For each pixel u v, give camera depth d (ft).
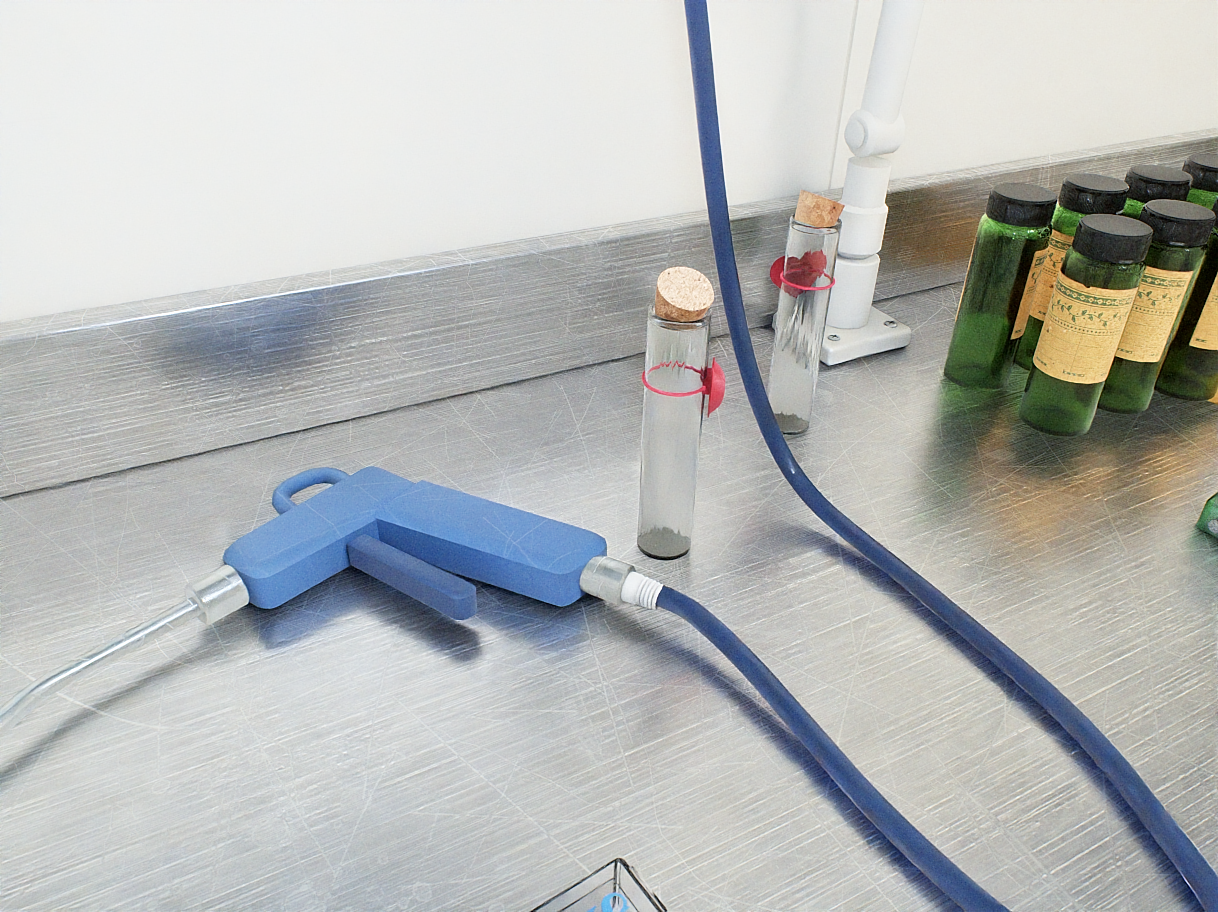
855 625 1.124
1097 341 1.398
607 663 1.063
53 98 1.148
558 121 1.469
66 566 1.180
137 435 1.335
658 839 0.878
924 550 1.246
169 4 1.156
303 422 1.446
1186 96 2.156
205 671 1.039
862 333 1.700
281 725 0.979
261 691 1.017
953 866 0.862
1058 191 2.009
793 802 0.915
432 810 0.898
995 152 1.955
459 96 1.378
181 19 1.170
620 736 0.977
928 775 0.945
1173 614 1.153
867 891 0.839
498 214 1.500
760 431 1.486
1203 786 0.942
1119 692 1.044
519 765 0.944
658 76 1.512
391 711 0.998
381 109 1.335
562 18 1.393
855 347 1.672
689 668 1.059
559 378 1.615
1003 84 1.872
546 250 1.499
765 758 0.958
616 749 0.963
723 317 1.741
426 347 1.482
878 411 1.547
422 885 0.834
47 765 0.931
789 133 1.687
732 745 0.971
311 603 1.134
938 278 1.966
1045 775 0.949
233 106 1.245
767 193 1.730
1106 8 1.901
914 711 1.014
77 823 0.878
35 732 0.964
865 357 1.707
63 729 0.968
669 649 1.083
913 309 1.888
